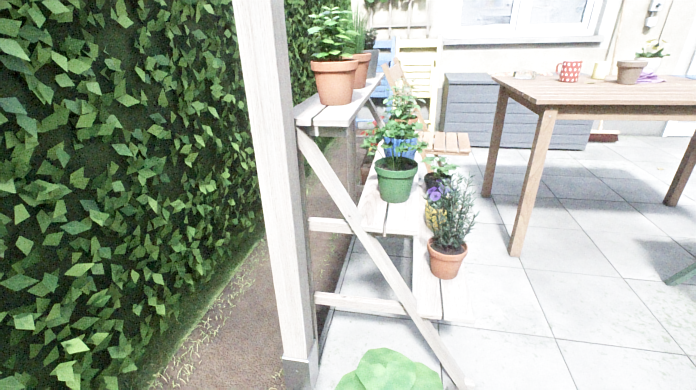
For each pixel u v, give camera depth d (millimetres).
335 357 1147
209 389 1053
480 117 2983
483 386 1041
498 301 1362
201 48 1296
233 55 1442
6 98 663
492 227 1872
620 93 1344
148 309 1111
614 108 1286
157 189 1116
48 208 779
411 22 3289
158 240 1088
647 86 1478
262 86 638
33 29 701
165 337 1243
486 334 1217
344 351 1168
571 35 3168
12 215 709
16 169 674
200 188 1308
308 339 964
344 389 687
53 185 746
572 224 1877
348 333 1237
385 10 3287
